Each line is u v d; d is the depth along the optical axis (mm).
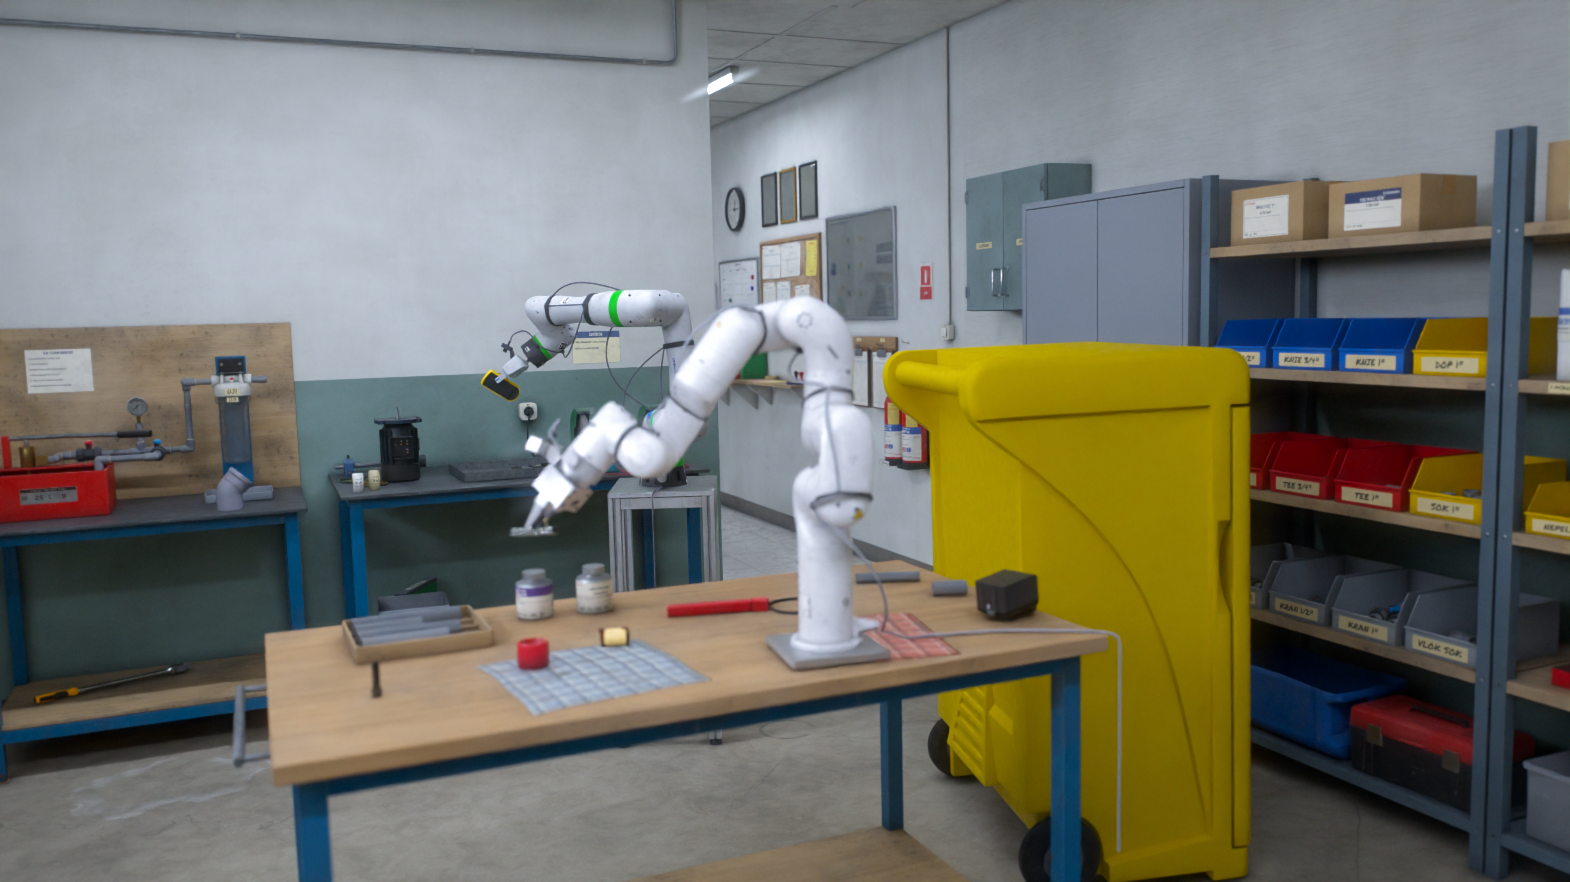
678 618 2395
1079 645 2177
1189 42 4345
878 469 6733
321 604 4686
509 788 3680
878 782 3659
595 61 4935
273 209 4500
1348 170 3756
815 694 1969
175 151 4355
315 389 4612
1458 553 3493
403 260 4700
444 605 4478
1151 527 2869
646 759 3893
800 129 7385
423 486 4239
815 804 3507
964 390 2770
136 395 4367
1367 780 3290
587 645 2214
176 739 4185
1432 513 3082
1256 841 3200
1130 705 2925
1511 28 3250
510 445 4928
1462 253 3422
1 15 4111
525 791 3653
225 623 4554
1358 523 3805
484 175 4796
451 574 4876
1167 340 3897
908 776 3701
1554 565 3235
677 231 5135
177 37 4327
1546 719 3282
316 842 1713
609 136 4984
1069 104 4991
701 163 5153
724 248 8679
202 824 3467
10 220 4171
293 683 2023
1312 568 3653
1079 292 4294
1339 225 3312
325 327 4607
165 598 4465
